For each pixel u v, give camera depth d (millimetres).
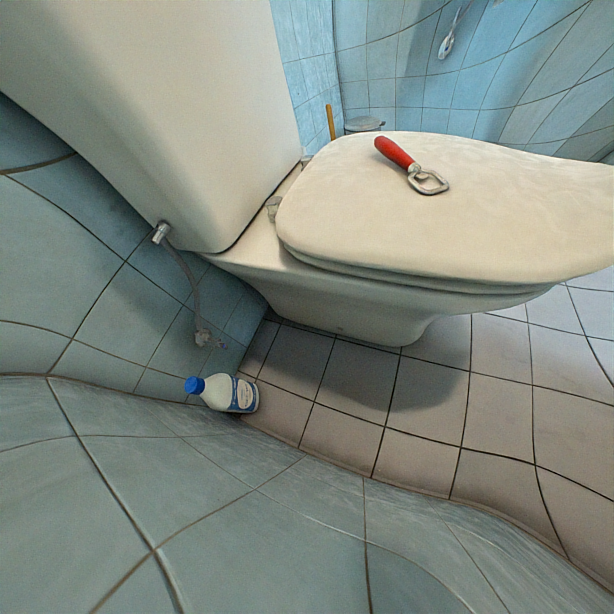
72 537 86
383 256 179
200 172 211
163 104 143
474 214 172
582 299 467
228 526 132
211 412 492
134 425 224
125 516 99
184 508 131
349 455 450
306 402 538
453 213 178
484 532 236
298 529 161
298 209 235
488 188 186
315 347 614
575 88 605
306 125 682
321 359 591
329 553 135
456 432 417
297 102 589
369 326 485
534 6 537
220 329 530
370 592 110
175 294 386
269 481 253
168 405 381
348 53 707
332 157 290
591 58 574
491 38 571
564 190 164
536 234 146
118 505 104
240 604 83
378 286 215
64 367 215
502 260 145
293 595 94
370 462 432
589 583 258
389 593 114
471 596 139
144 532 96
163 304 365
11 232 162
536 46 568
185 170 193
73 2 102
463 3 548
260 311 692
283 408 543
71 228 199
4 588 75
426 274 169
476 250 155
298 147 390
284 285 328
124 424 211
